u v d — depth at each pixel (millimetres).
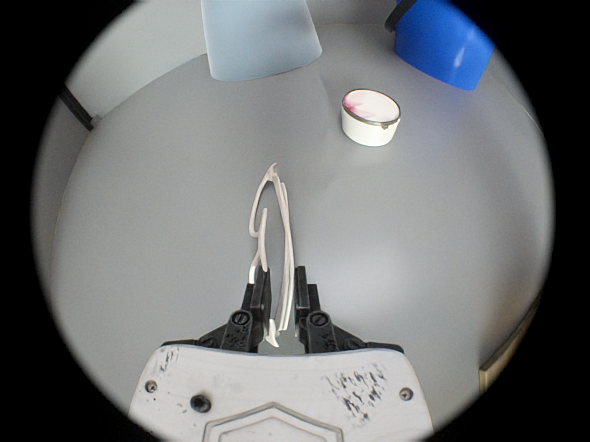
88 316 149
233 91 276
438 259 141
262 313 96
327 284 148
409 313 128
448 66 213
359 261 152
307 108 232
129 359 127
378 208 168
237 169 204
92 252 190
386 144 196
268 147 211
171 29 301
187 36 342
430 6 133
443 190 166
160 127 271
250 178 197
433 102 223
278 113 234
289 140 212
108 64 277
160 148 245
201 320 145
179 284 161
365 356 54
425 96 230
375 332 127
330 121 218
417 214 161
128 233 192
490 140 185
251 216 173
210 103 271
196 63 386
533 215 129
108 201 223
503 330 93
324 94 243
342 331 86
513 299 102
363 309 136
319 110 228
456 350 103
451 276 133
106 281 169
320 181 186
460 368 93
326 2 345
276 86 265
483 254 132
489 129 194
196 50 394
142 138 270
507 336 87
